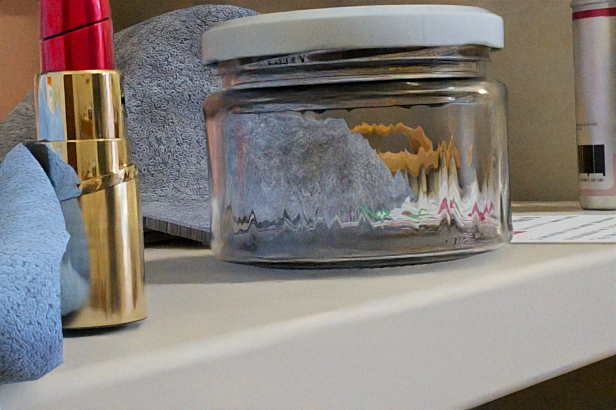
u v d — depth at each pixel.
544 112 0.624
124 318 0.253
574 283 0.353
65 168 0.250
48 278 0.192
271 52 0.328
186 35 0.557
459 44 0.331
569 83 0.614
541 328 0.338
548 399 0.634
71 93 0.250
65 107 0.250
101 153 0.251
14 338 0.187
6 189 0.237
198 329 0.253
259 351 0.249
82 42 0.251
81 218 0.249
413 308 0.292
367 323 0.277
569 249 0.374
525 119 0.630
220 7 0.565
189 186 0.526
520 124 0.632
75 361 0.223
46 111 0.252
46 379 0.211
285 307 0.279
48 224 0.214
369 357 0.278
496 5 0.636
